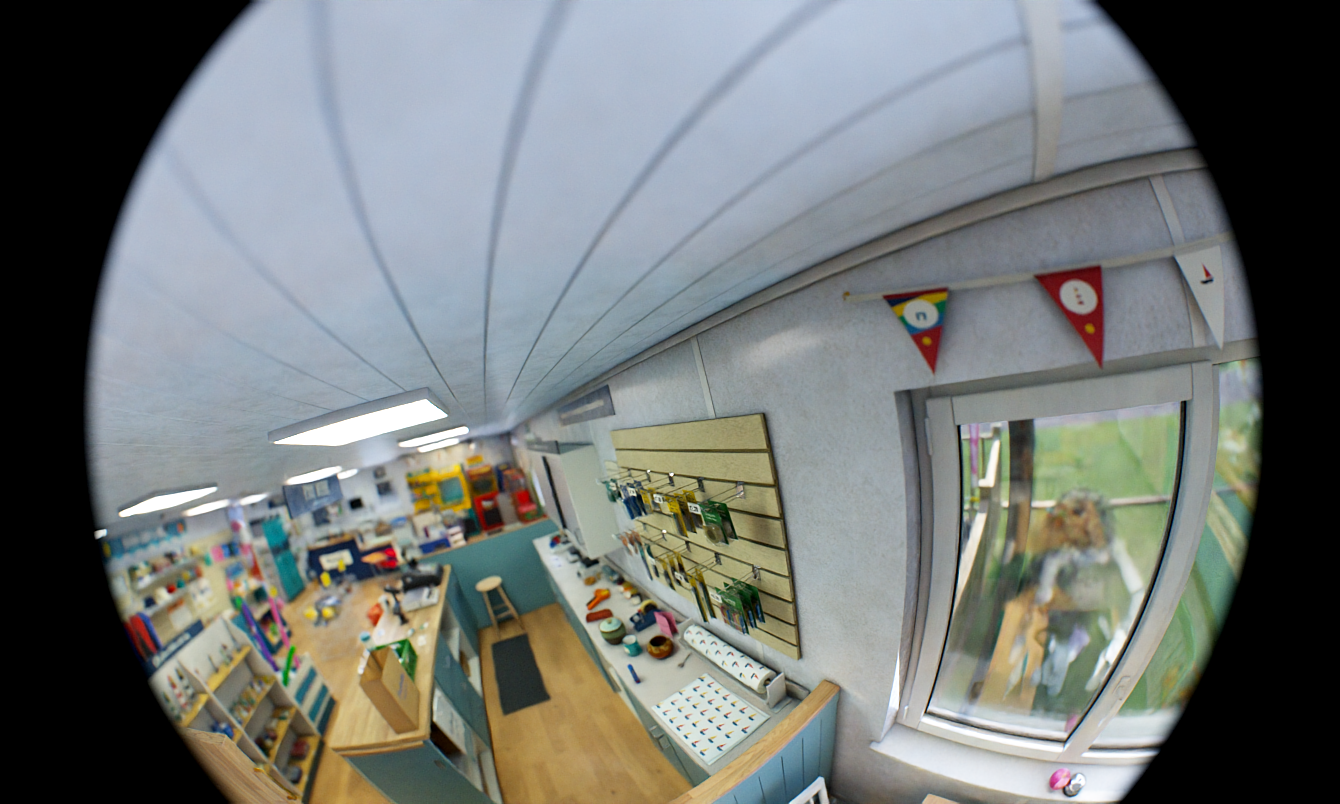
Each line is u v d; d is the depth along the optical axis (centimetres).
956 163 22.9
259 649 115.1
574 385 187.4
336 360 36.8
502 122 14.4
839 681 76.5
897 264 48.3
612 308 64.8
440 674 133.4
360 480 599.0
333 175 10.3
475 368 78.9
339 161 9.7
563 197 25.5
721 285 65.9
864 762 65.9
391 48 5.1
